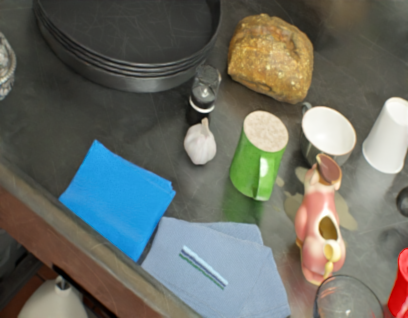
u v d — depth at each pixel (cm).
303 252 132.5
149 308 117.1
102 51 151.1
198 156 141.3
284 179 147.0
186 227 130.1
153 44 155.8
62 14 154.5
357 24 163.6
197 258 128.7
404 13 157.4
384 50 162.9
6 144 136.2
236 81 159.8
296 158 151.0
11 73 132.8
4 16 154.6
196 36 160.4
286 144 138.8
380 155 153.2
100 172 135.7
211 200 139.8
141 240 127.9
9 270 205.6
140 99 150.3
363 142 158.1
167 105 151.1
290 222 141.2
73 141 140.2
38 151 137.0
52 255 124.2
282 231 139.5
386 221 146.9
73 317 182.1
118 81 148.4
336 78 167.8
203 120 140.1
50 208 121.4
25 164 134.7
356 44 165.6
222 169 144.7
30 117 141.1
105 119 145.1
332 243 128.8
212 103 146.1
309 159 148.0
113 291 119.9
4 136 137.2
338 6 164.1
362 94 166.7
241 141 139.1
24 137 138.1
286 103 159.5
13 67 133.6
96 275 120.5
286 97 157.6
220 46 165.0
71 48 146.6
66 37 146.7
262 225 139.2
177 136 146.9
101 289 121.3
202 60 154.9
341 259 131.5
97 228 127.7
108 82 148.9
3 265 201.3
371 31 162.6
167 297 116.9
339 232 132.5
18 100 142.8
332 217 132.8
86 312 190.6
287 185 146.3
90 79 149.7
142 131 145.5
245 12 173.7
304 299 132.0
